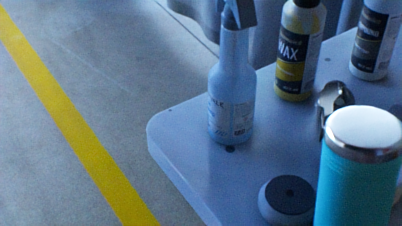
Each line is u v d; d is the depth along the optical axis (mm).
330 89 798
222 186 753
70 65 2123
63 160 1765
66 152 1791
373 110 540
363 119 528
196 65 2121
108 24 2326
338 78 921
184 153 798
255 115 856
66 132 1858
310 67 831
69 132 1858
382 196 524
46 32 2285
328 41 997
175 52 2182
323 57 963
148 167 1743
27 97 1988
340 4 1494
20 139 1834
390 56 889
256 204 731
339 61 955
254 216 717
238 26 656
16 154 1785
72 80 2057
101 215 1608
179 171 773
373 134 508
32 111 1934
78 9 2411
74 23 2332
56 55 2170
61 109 1941
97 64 2127
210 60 2144
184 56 2163
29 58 2156
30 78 2067
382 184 514
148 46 2212
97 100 1975
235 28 680
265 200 703
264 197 706
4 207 1630
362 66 899
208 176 766
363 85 908
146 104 1959
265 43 1797
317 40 799
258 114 858
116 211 1618
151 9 2410
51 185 1691
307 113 859
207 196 741
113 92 2007
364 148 492
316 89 901
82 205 1635
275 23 1731
